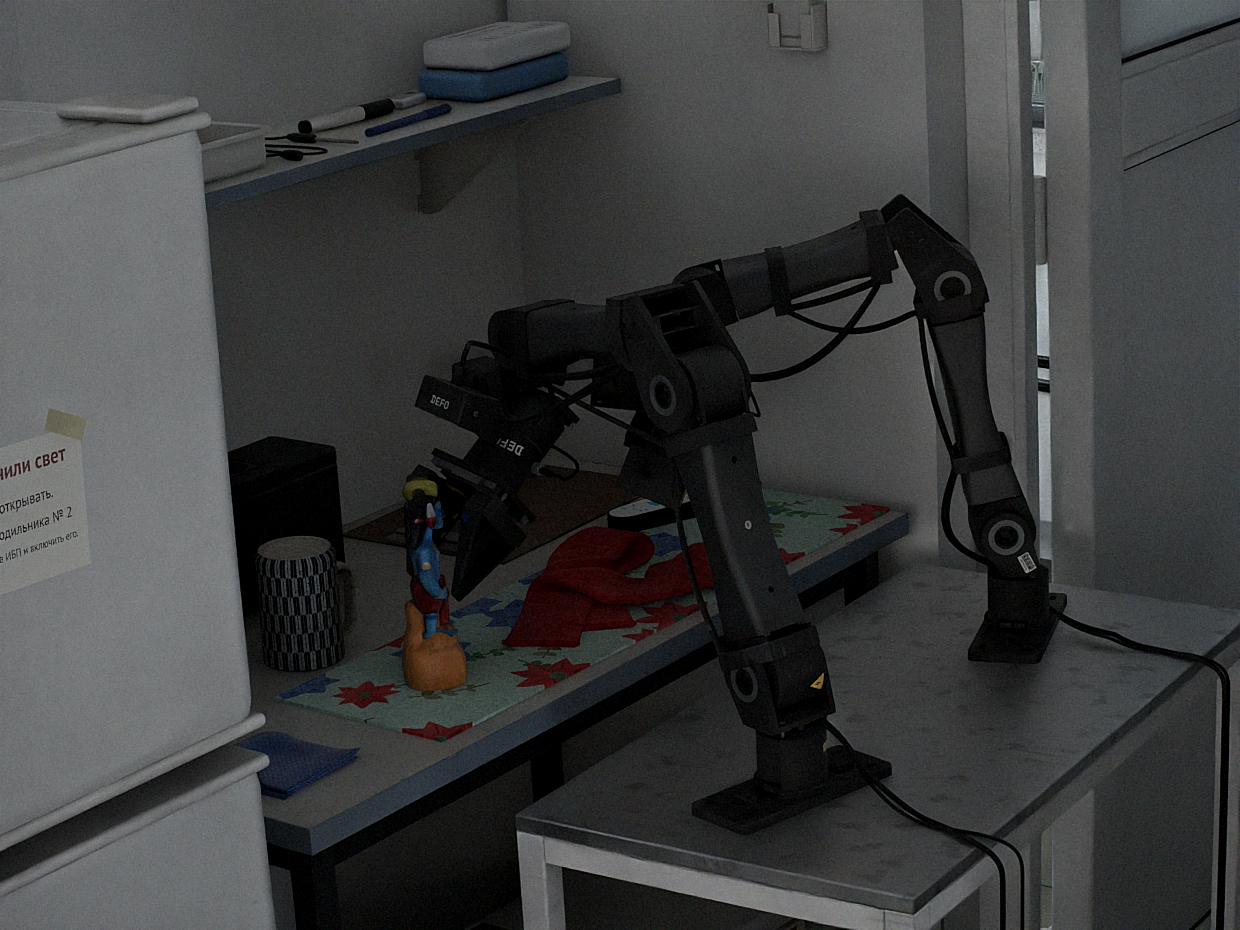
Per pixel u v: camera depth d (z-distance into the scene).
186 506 2.215
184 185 2.168
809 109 3.262
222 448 2.242
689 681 3.582
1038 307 5.527
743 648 2.642
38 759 2.119
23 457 2.070
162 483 2.190
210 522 2.238
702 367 2.625
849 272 2.911
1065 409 3.365
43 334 2.072
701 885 2.566
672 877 2.582
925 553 3.325
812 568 3.137
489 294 3.523
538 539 3.257
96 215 2.099
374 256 3.345
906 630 3.067
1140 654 2.958
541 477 3.482
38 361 2.071
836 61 3.224
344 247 3.301
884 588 3.198
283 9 3.167
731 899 2.552
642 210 3.438
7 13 2.841
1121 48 3.348
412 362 3.424
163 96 2.192
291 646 2.892
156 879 2.237
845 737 2.795
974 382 2.943
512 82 3.264
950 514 3.325
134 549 2.175
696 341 2.691
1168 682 2.879
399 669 2.883
